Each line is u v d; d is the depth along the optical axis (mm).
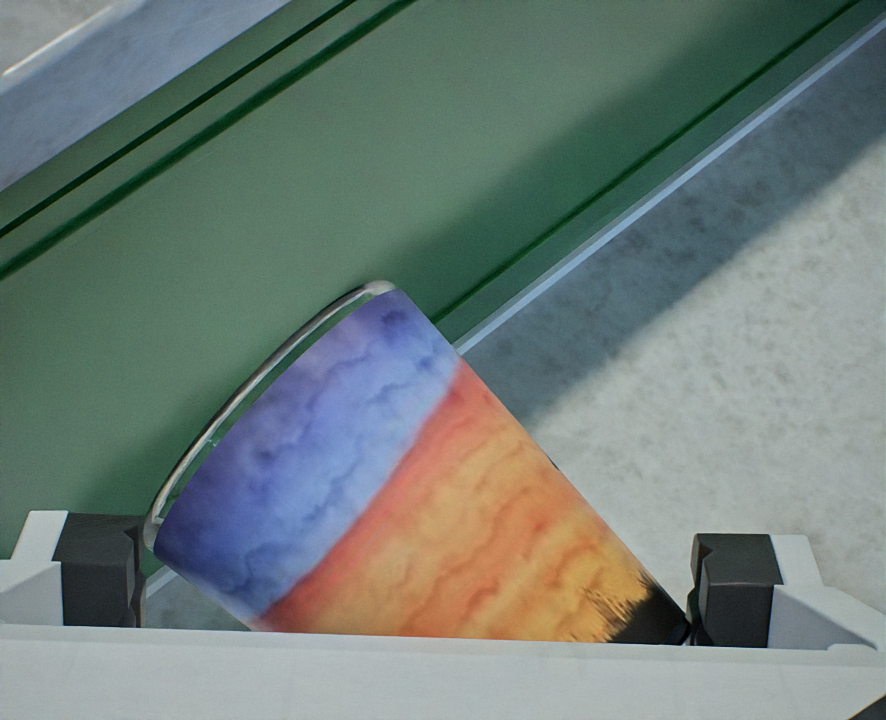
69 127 296
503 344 505
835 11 533
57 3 285
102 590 273
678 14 459
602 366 505
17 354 353
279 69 350
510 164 449
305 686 227
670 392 503
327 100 369
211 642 235
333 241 412
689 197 531
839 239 529
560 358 505
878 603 482
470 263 472
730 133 537
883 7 558
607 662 233
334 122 377
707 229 526
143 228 354
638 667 233
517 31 406
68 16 284
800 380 508
